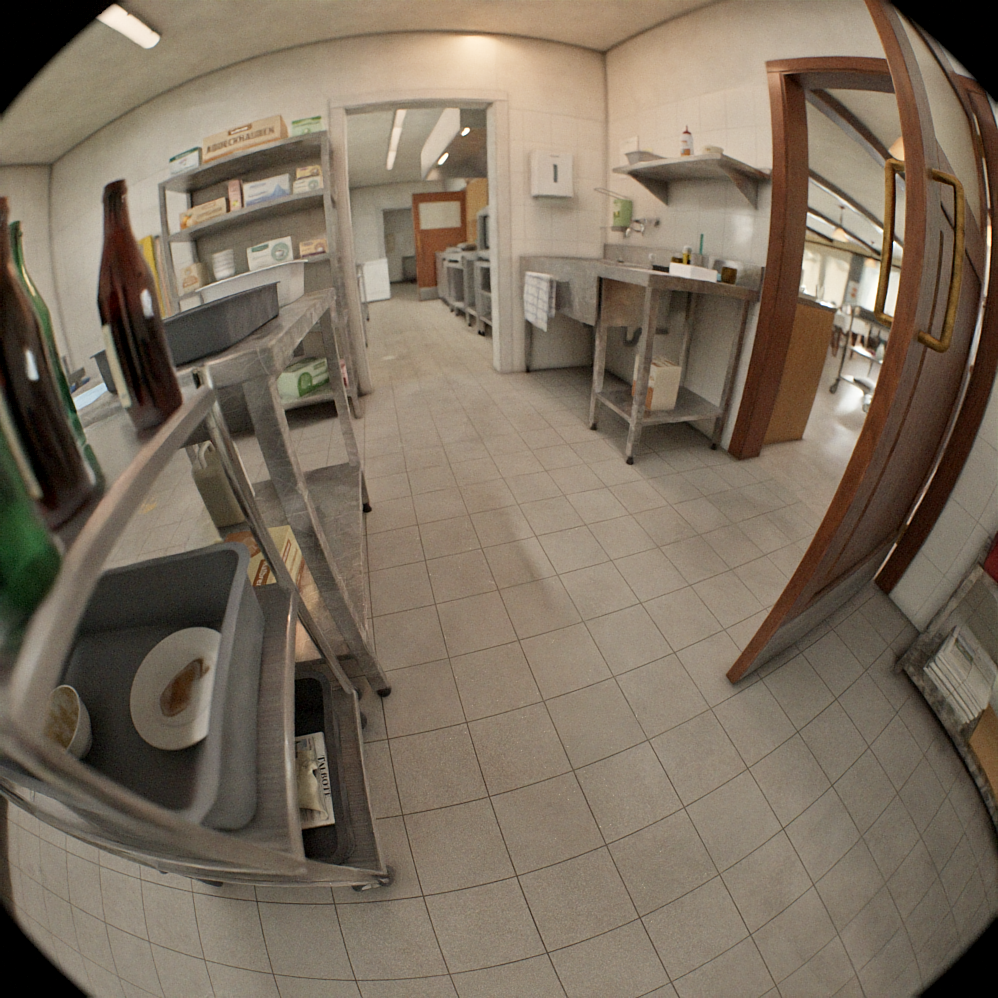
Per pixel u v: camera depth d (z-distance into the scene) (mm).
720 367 1825
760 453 1924
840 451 1994
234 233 1687
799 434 2069
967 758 405
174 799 270
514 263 2401
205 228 1363
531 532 1447
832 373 3673
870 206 2754
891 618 977
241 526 1143
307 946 389
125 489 197
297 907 466
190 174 1082
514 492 1648
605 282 1609
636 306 1783
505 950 439
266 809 297
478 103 1637
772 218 1148
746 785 681
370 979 351
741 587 1189
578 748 822
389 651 1050
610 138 1892
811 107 1214
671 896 502
